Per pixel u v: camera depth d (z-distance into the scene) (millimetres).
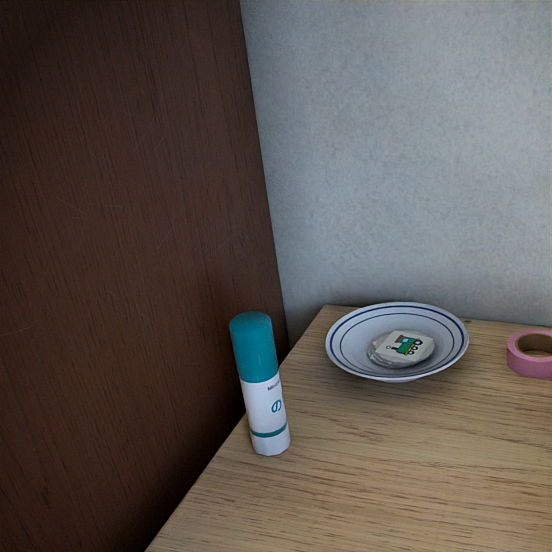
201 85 468
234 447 462
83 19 354
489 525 395
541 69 477
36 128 333
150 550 389
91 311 387
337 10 493
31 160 333
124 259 410
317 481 432
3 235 321
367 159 547
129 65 394
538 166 513
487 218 546
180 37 438
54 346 362
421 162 536
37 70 329
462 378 518
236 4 499
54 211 351
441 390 506
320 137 548
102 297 395
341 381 521
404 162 540
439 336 546
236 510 413
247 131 537
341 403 498
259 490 427
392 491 422
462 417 479
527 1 457
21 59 319
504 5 462
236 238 539
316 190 573
